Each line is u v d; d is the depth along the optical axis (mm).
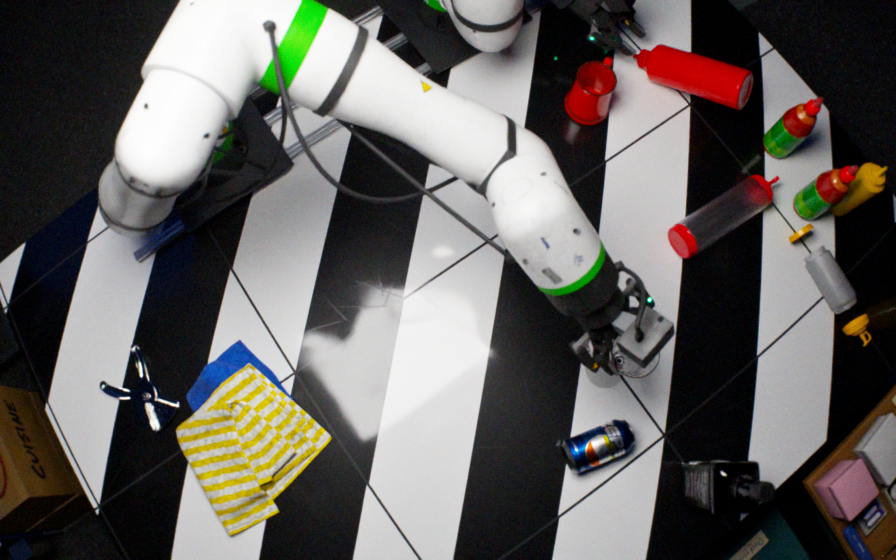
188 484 1089
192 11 632
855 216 1196
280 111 1252
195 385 1085
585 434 1057
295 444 1081
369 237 1201
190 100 627
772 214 1200
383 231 1204
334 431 1112
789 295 1157
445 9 1127
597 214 1205
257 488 1044
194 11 632
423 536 1063
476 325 1156
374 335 1154
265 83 714
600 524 1061
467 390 1126
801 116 1086
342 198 1222
